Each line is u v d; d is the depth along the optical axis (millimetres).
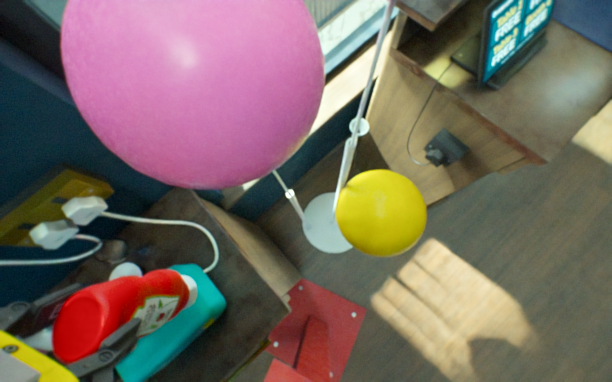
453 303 1369
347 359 1328
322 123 1011
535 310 1332
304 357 824
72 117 392
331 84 1053
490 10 474
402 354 1326
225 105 183
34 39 381
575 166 1507
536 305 1338
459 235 1456
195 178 225
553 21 648
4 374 123
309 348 918
